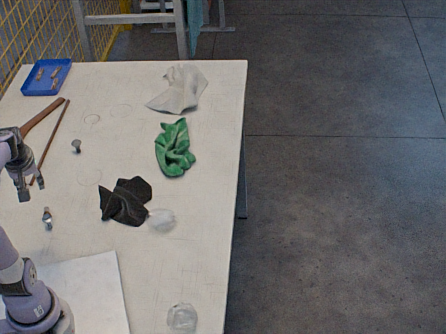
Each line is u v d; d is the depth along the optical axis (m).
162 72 2.002
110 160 1.679
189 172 1.620
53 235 1.477
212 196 1.546
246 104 3.122
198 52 3.546
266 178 2.694
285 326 2.109
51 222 1.511
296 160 2.771
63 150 1.727
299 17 3.803
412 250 2.323
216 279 1.346
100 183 1.610
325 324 2.102
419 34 3.576
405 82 3.192
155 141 1.682
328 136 2.889
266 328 2.108
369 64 3.343
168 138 1.708
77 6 2.079
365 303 2.155
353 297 2.180
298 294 2.210
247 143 2.885
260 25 3.750
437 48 3.445
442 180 2.606
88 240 1.458
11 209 1.556
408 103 3.048
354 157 2.761
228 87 1.910
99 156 1.695
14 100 1.945
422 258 2.288
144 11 4.006
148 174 1.625
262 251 2.379
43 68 2.059
